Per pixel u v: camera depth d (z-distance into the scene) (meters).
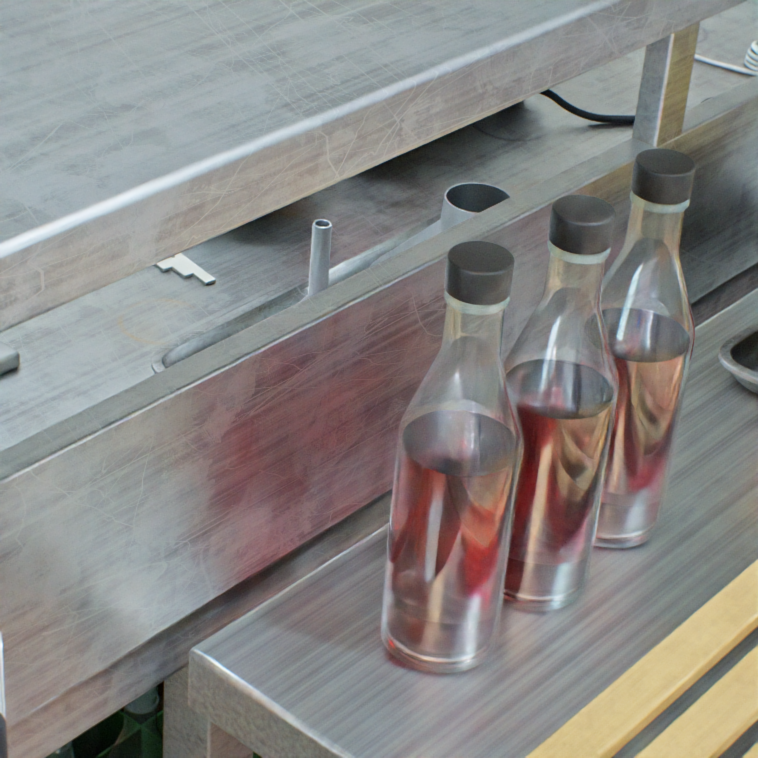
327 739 0.926
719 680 0.947
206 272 1.299
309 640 0.986
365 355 0.992
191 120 0.526
